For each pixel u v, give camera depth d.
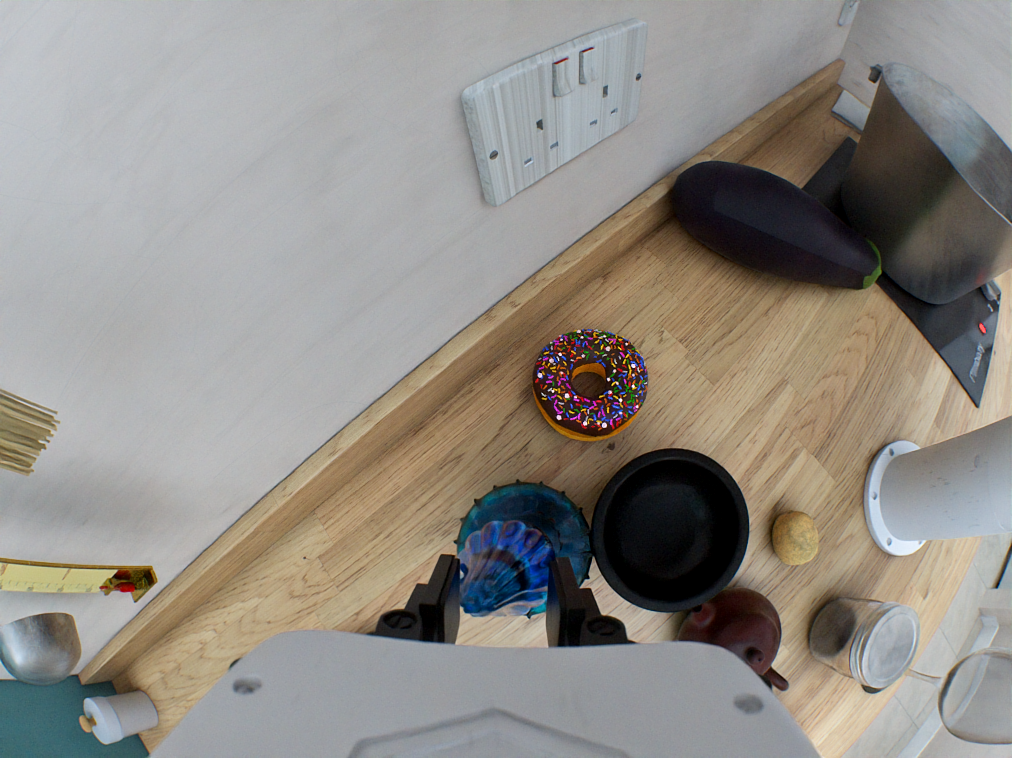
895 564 0.259
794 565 0.288
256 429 0.256
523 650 0.064
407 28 0.131
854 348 0.350
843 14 0.339
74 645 0.136
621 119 0.254
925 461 0.230
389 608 0.328
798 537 0.261
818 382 0.345
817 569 0.281
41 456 0.126
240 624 0.332
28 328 0.094
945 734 0.423
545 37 0.174
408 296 0.272
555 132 0.225
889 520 0.263
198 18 0.077
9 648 0.084
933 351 0.327
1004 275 0.332
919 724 0.575
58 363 0.115
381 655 0.060
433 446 0.380
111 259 0.113
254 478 0.295
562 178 0.285
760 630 0.224
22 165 0.060
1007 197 0.226
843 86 0.524
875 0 0.318
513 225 0.292
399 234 0.224
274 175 0.146
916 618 0.170
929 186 0.237
